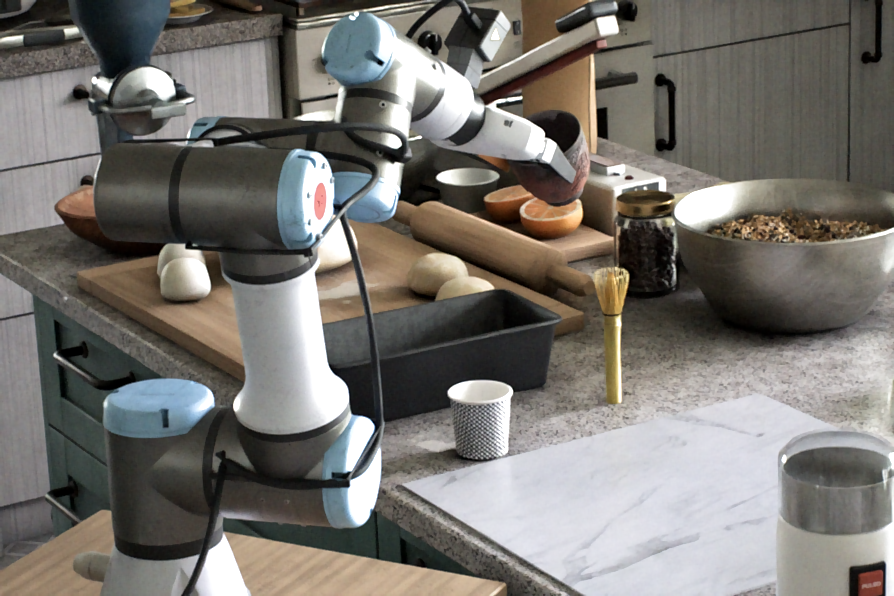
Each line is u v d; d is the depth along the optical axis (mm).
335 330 2663
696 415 2570
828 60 5270
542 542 2282
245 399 2033
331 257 2991
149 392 2107
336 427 2031
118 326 2925
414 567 2262
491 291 2744
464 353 2606
